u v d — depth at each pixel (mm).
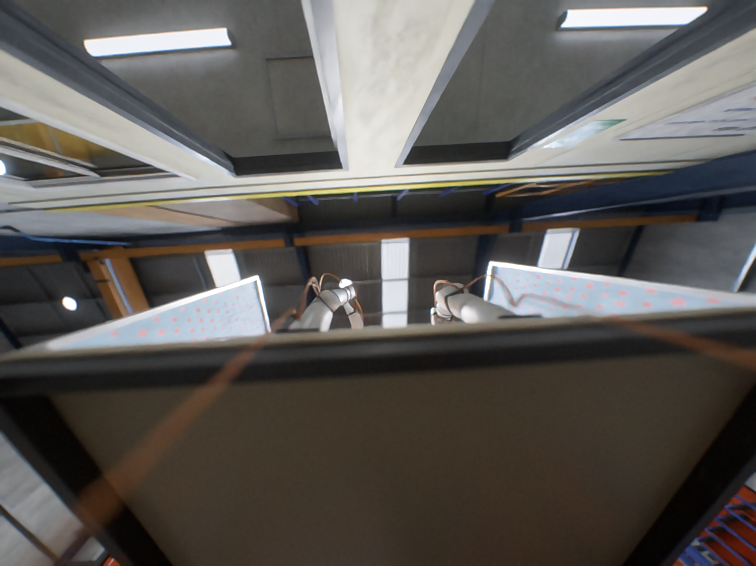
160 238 4345
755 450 388
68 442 361
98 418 361
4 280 4689
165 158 997
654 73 647
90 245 3811
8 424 303
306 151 1564
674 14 1326
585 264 5125
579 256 5013
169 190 1480
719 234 3594
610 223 3761
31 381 279
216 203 2027
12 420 302
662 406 398
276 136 1515
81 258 3630
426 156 1266
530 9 1344
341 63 546
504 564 585
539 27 1375
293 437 390
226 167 1169
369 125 846
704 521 464
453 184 1746
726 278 3553
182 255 4499
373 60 544
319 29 445
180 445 388
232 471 417
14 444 317
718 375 377
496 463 435
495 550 557
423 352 284
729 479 419
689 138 1148
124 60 1347
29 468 5179
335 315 5369
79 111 636
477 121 1537
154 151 923
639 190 1999
